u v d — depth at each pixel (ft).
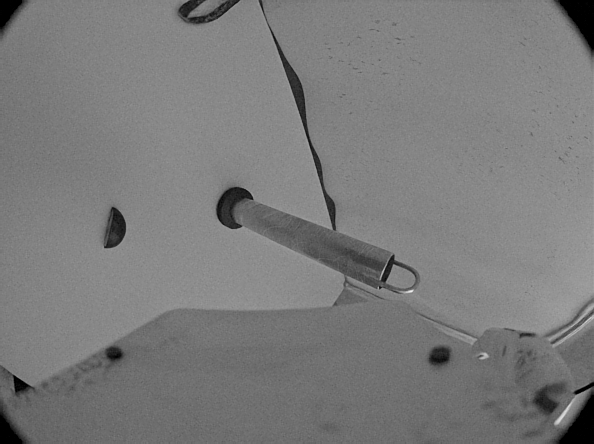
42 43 0.234
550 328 0.956
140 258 0.933
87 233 0.705
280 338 0.171
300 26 0.938
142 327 0.179
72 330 0.668
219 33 0.840
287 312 0.232
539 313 1.026
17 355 0.330
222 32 0.848
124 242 0.854
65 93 0.454
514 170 0.766
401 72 0.895
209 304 1.341
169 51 0.717
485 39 0.455
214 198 1.170
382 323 0.178
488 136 0.794
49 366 0.513
